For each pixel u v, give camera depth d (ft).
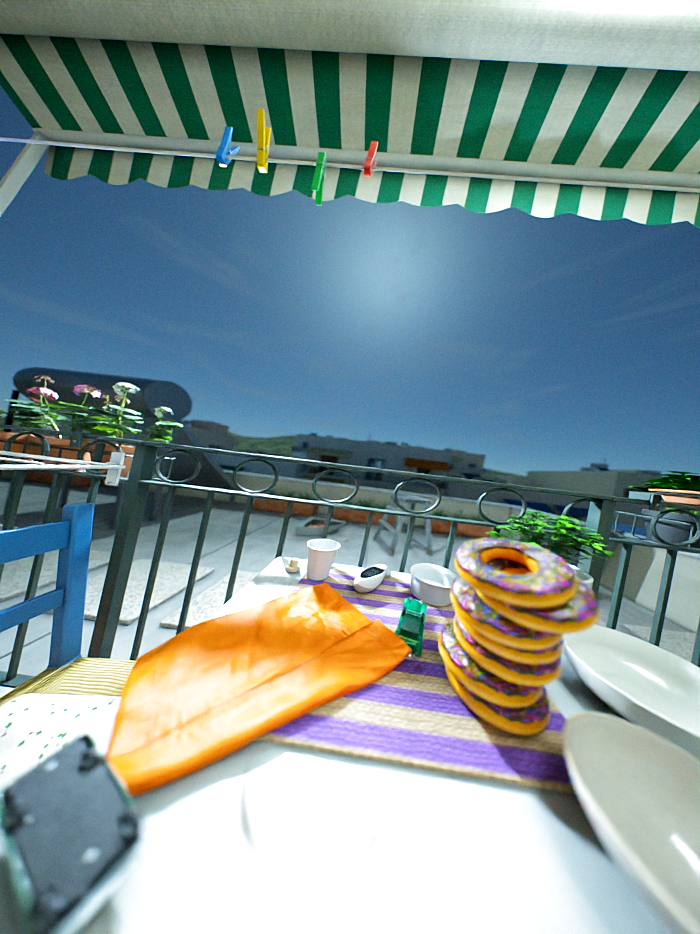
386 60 2.049
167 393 6.704
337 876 0.422
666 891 0.438
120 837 0.398
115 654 2.621
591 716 0.644
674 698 0.874
